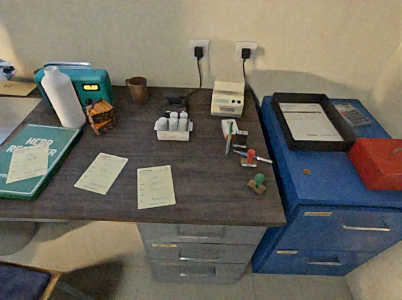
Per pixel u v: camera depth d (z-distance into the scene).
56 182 0.690
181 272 0.927
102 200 0.651
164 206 0.643
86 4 0.865
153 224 0.687
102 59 1.015
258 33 0.925
